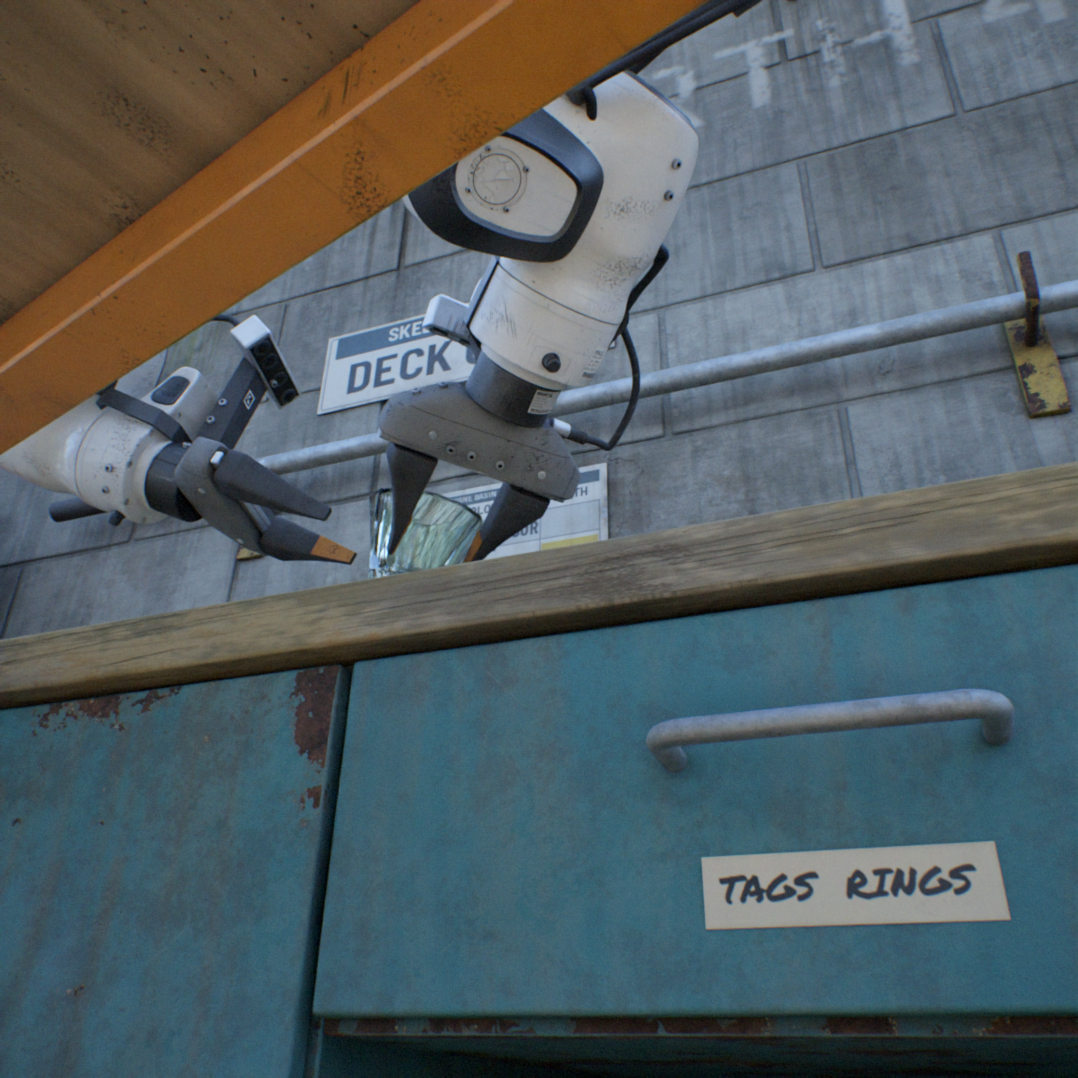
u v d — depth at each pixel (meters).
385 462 1.520
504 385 0.645
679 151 0.584
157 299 0.353
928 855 0.414
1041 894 0.394
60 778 0.608
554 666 0.521
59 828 0.590
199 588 1.535
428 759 0.522
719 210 1.520
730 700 0.478
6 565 1.736
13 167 0.347
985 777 0.421
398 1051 0.554
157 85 0.318
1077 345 1.196
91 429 0.790
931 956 0.397
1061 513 0.451
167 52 0.308
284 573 1.485
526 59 0.269
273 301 1.818
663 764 0.463
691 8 0.256
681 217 1.543
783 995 0.409
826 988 0.405
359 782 0.530
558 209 0.565
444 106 0.283
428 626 0.549
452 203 0.548
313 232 0.325
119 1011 0.517
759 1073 0.718
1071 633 0.436
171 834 0.558
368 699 0.554
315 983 0.487
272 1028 0.482
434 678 0.545
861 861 0.422
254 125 0.330
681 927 0.436
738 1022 0.427
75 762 0.610
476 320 0.643
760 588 0.494
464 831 0.495
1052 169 1.333
